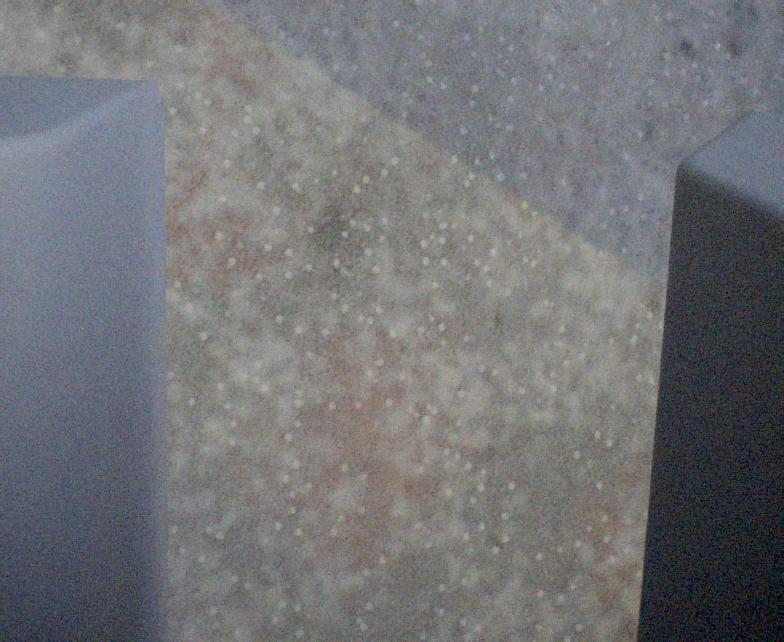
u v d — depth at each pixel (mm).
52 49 1282
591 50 1490
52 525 70
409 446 1377
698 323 63
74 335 71
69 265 69
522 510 1415
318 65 1376
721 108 1545
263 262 1338
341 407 1354
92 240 74
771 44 1577
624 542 1455
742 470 59
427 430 1385
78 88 83
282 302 1342
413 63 1413
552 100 1468
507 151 1444
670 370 66
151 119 88
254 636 1304
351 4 1394
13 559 68
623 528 1456
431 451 1385
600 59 1493
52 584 70
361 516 1352
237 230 1332
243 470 1314
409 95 1409
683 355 64
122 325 82
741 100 1555
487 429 1409
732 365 59
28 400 67
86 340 73
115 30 1305
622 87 1500
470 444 1400
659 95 1517
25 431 67
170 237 1308
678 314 65
